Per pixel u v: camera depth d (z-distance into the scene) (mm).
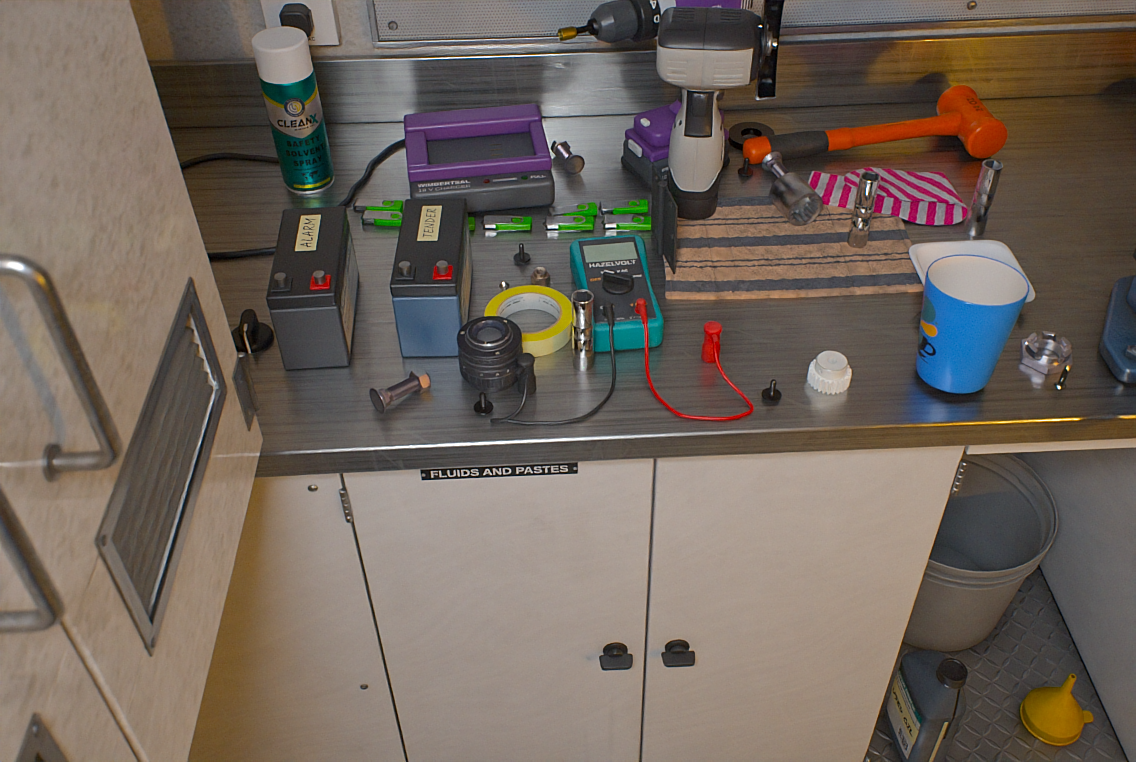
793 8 1376
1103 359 1091
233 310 1164
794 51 1417
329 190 1334
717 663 1365
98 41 621
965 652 1793
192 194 1330
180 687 708
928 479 1149
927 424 1028
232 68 1394
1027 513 1770
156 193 701
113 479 613
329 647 1298
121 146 647
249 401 887
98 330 602
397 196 1324
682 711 1438
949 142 1400
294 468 1023
